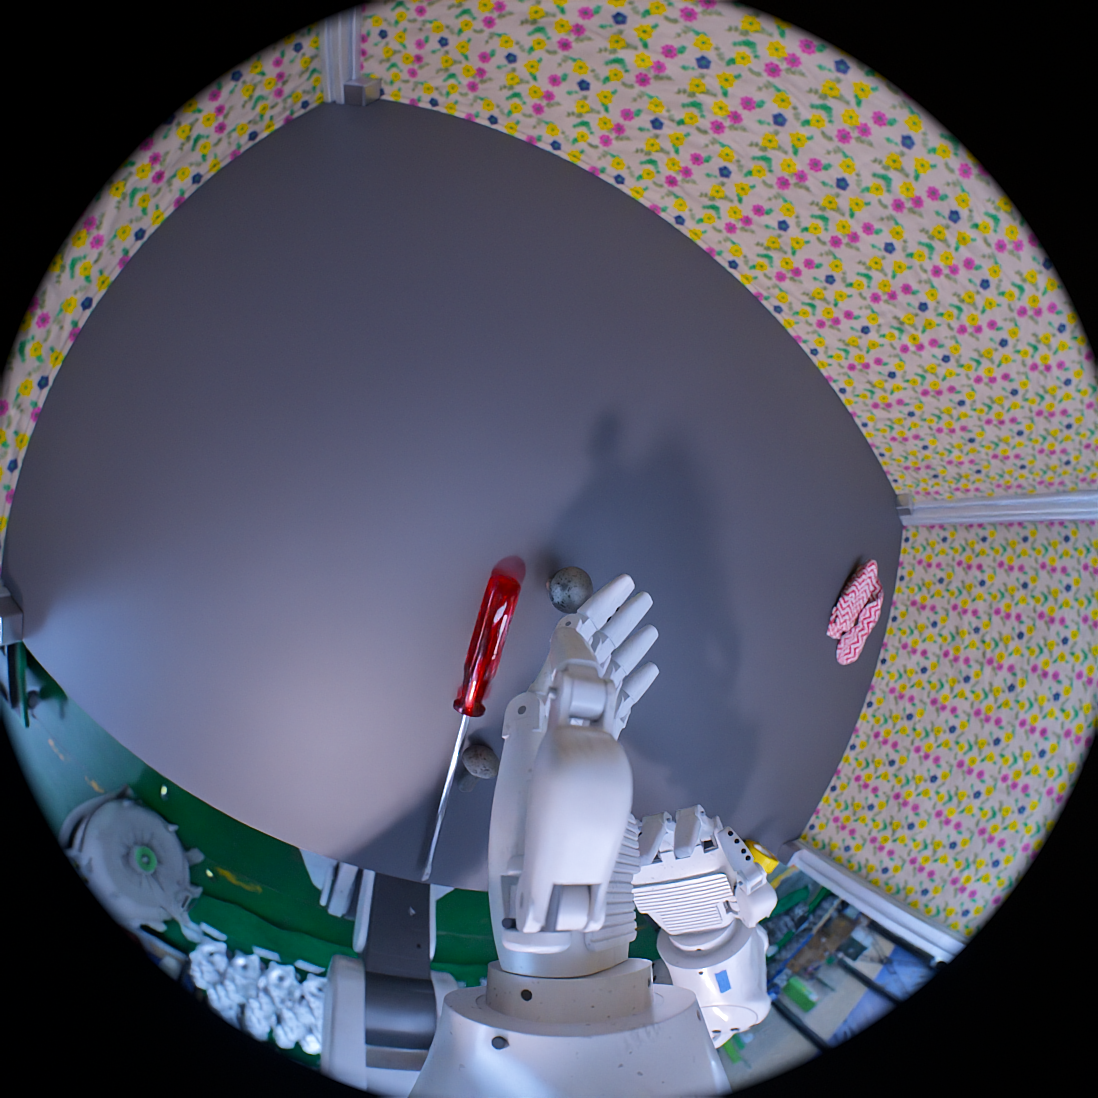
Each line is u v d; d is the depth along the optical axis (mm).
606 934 61
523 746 105
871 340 298
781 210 219
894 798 321
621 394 278
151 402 145
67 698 411
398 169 201
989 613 295
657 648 291
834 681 415
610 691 78
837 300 283
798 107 96
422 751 225
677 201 274
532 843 55
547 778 59
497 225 239
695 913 140
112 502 135
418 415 225
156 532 155
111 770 474
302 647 199
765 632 342
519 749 105
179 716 155
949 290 156
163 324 140
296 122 143
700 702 311
